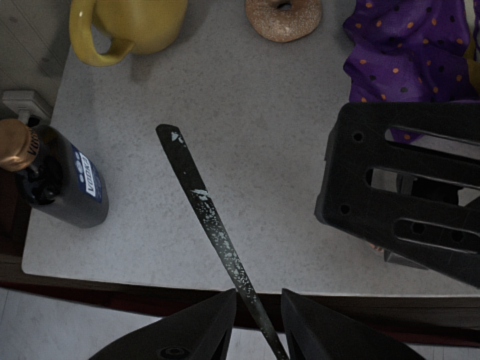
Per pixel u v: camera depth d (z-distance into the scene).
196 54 0.406
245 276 0.130
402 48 0.402
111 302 0.948
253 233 0.347
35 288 0.598
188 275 0.336
